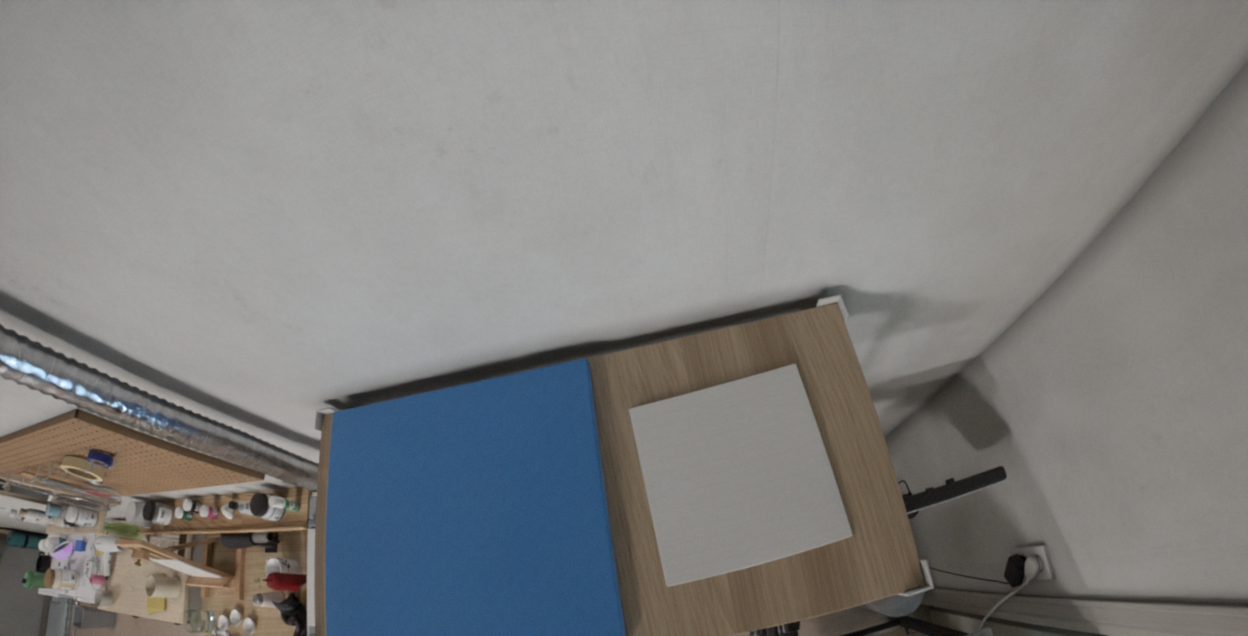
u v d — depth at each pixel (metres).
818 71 0.289
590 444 0.525
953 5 0.240
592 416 0.539
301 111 0.251
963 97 0.311
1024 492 0.812
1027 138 0.353
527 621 0.451
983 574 0.991
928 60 0.281
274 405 0.626
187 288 0.364
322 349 0.509
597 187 0.366
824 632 1.565
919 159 0.374
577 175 0.351
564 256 0.437
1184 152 0.351
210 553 1.373
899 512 0.441
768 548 0.451
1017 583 0.791
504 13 0.230
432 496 0.531
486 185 0.344
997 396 0.888
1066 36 0.252
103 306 0.350
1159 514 0.455
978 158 0.376
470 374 0.626
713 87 0.295
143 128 0.218
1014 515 0.852
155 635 1.988
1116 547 0.542
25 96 0.163
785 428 0.501
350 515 0.539
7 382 0.419
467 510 0.516
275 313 0.430
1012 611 0.846
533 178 0.346
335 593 0.496
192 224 0.301
